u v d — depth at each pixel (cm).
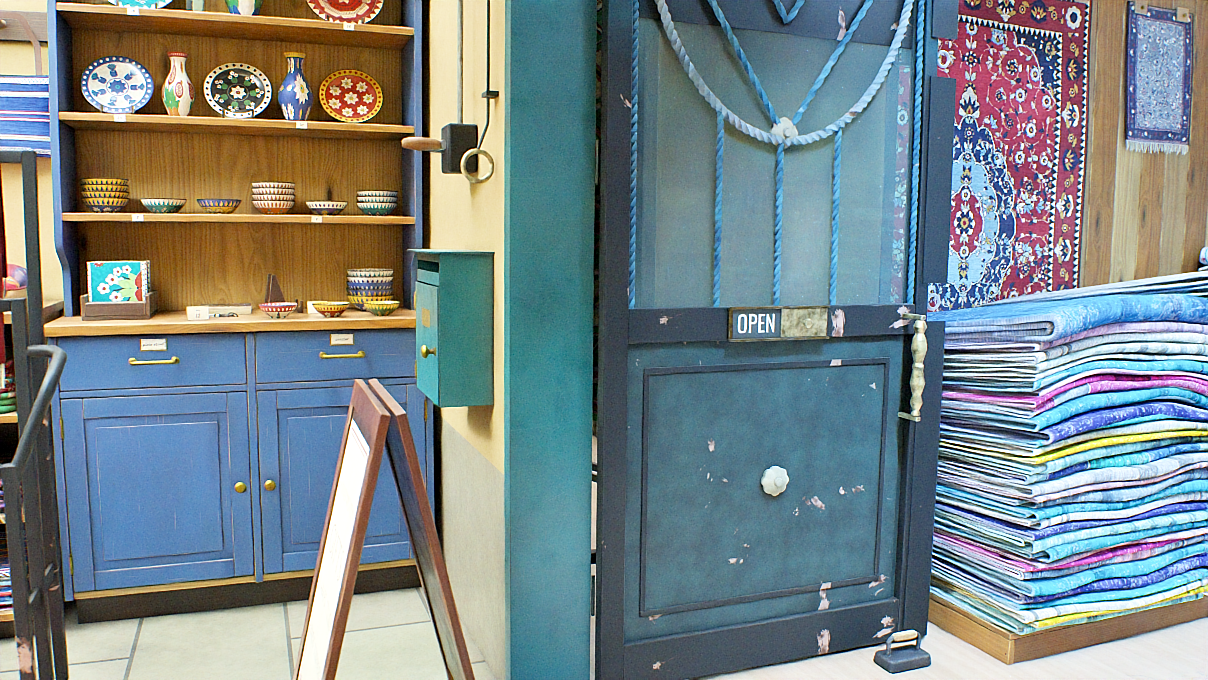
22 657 145.9
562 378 211.6
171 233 284.9
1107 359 261.1
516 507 210.8
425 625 260.2
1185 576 251.8
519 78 200.4
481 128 225.2
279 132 282.6
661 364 217.2
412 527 189.8
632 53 205.5
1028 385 230.4
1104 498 236.0
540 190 204.9
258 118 290.6
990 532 241.8
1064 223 358.7
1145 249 381.2
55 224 250.5
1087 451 233.3
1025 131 347.4
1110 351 233.9
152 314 263.4
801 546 237.5
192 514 257.5
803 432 233.8
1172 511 247.9
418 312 237.5
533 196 204.5
